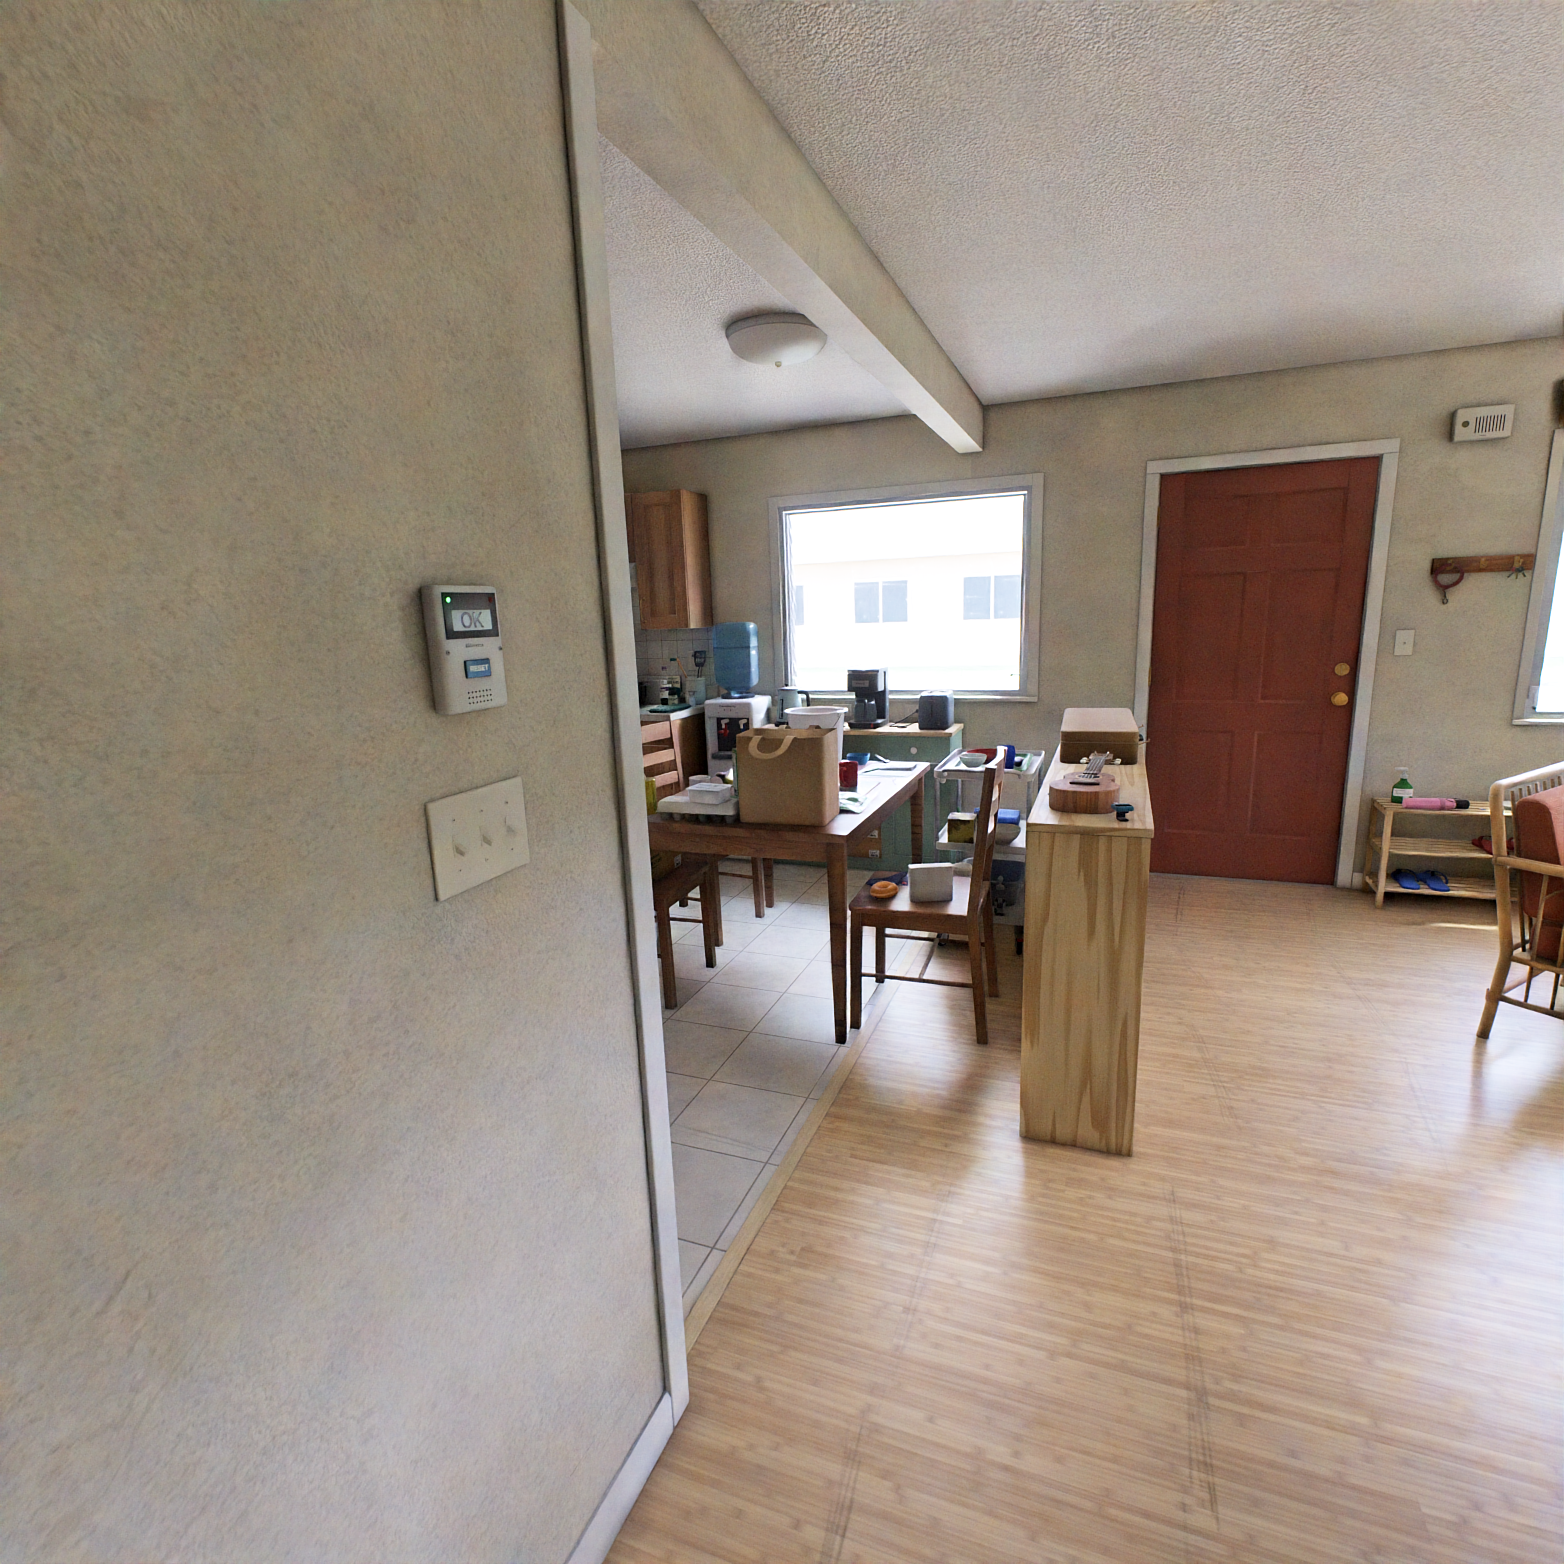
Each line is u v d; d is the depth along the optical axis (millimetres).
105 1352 657
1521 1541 1316
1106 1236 1978
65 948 619
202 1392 730
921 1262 1921
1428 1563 1291
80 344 611
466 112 949
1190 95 1727
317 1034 821
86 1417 646
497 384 1014
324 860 820
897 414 4493
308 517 788
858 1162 2276
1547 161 2055
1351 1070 2622
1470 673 3855
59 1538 633
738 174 1594
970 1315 1773
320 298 789
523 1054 1116
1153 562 4215
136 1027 667
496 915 1055
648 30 1286
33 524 590
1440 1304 1756
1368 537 3888
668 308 2813
